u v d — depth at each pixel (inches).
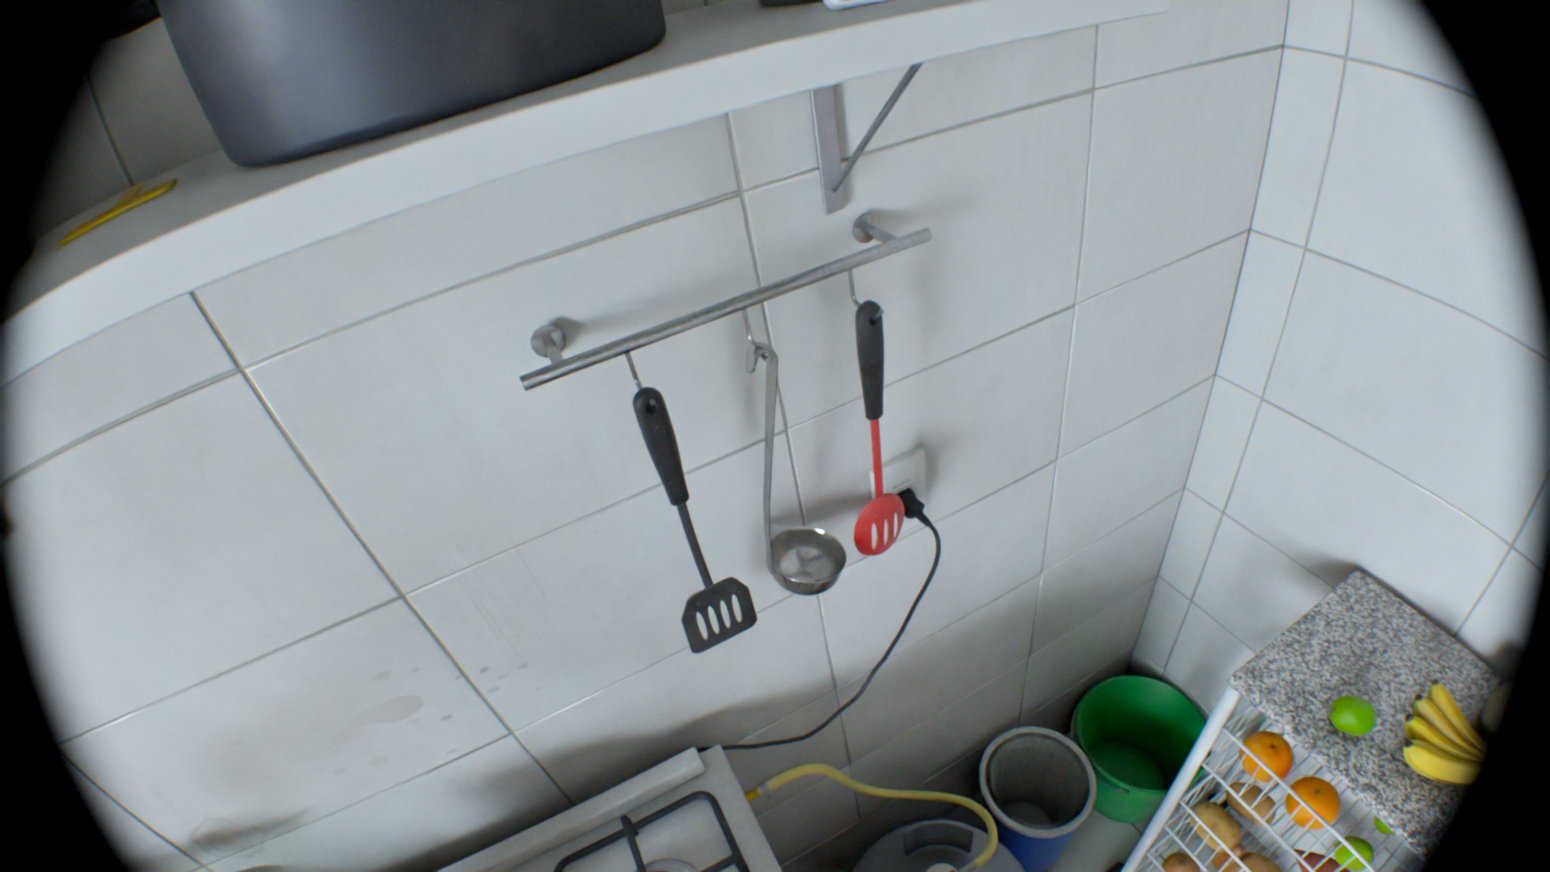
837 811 49.25
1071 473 39.56
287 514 20.36
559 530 25.41
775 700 37.77
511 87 9.26
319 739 25.20
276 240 7.90
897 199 24.64
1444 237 26.31
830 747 43.49
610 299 21.73
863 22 9.90
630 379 23.51
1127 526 46.57
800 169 22.35
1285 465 39.27
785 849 48.87
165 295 7.56
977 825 59.07
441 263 18.90
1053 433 36.62
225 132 9.36
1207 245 34.58
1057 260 29.99
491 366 21.09
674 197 20.99
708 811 31.63
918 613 39.76
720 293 23.38
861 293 26.07
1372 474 34.08
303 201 7.84
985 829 54.99
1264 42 28.96
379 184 8.15
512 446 22.79
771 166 21.85
